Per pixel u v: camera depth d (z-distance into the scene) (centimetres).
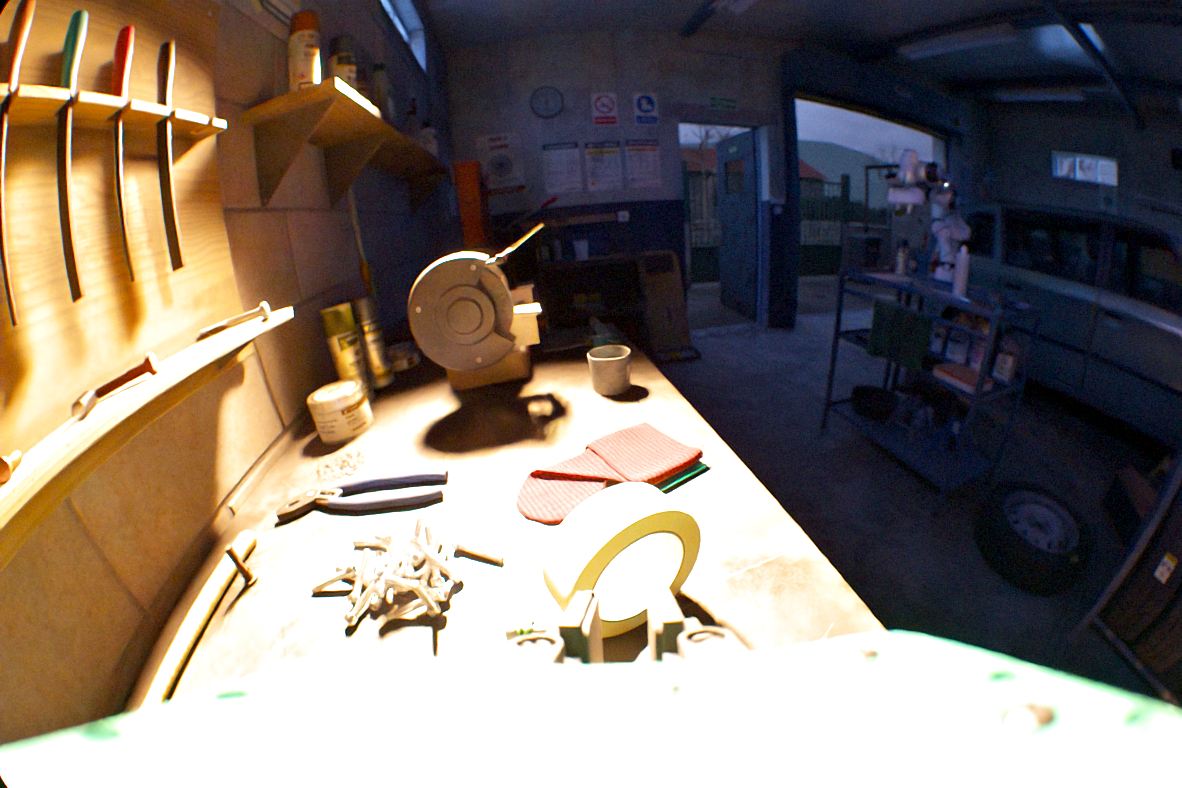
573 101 278.4
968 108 337.5
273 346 56.4
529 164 293.2
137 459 24.3
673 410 60.1
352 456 53.7
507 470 48.8
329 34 64.4
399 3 130.4
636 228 333.8
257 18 35.2
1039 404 201.5
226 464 40.6
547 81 266.8
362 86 69.8
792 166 330.0
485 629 28.1
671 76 283.0
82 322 16.2
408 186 149.7
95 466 17.1
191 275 33.5
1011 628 80.0
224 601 26.8
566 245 323.6
